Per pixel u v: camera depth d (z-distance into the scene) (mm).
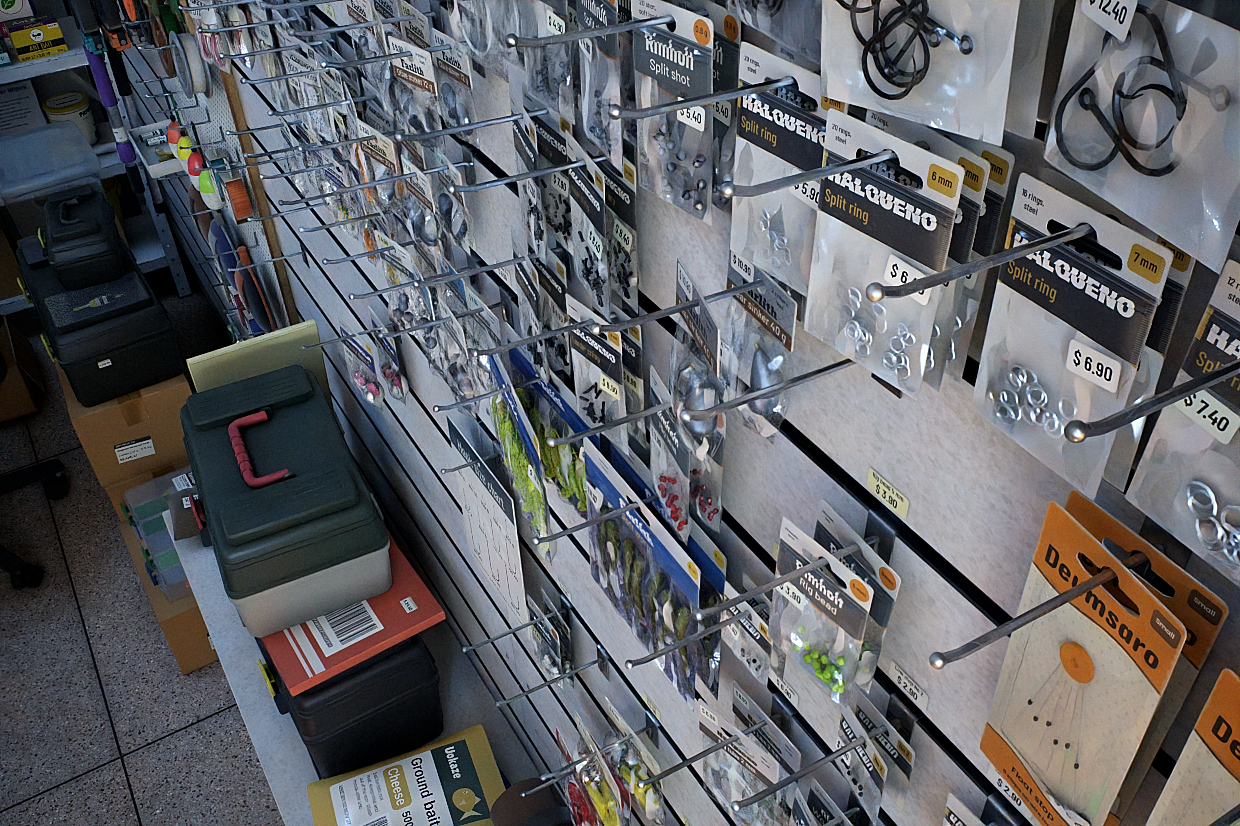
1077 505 402
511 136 778
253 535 1309
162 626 2163
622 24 475
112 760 2116
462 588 1500
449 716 1560
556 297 770
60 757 2126
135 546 2313
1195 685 402
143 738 2151
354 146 978
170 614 2168
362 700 1401
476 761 1420
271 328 1896
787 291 535
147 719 2185
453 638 1666
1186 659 385
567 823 1263
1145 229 337
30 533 2596
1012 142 385
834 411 545
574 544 991
